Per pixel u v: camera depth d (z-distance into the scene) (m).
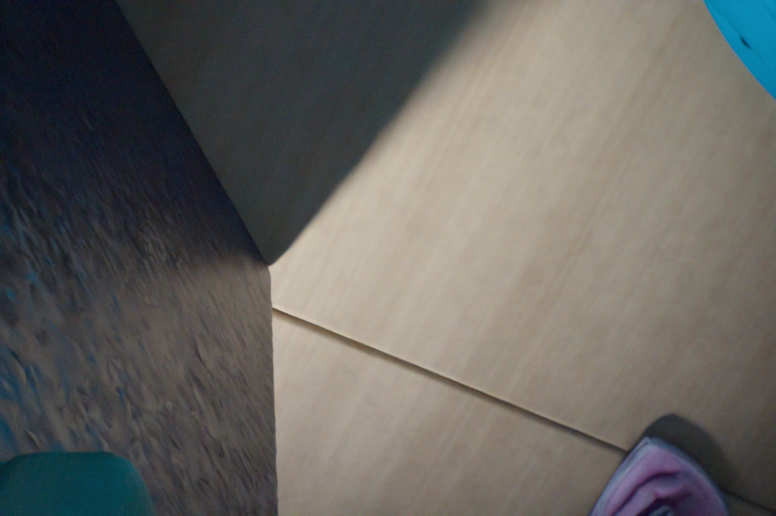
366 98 0.275
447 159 0.281
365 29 0.268
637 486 0.313
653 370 0.305
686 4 0.264
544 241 0.290
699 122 0.276
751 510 0.324
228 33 0.269
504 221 0.288
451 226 0.289
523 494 0.321
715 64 0.270
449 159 0.281
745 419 0.311
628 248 0.291
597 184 0.284
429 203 0.286
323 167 0.283
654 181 0.283
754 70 0.266
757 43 0.241
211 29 0.269
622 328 0.300
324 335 0.302
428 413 0.311
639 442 0.314
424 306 0.298
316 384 0.307
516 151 0.280
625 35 0.268
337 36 0.269
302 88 0.274
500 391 0.308
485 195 0.285
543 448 0.315
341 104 0.276
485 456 0.316
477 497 0.322
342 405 0.310
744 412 0.310
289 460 0.317
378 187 0.285
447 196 0.285
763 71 0.265
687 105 0.275
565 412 0.310
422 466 0.318
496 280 0.295
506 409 0.310
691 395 0.308
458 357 0.304
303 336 0.301
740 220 0.287
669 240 0.289
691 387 0.307
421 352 0.303
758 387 0.307
